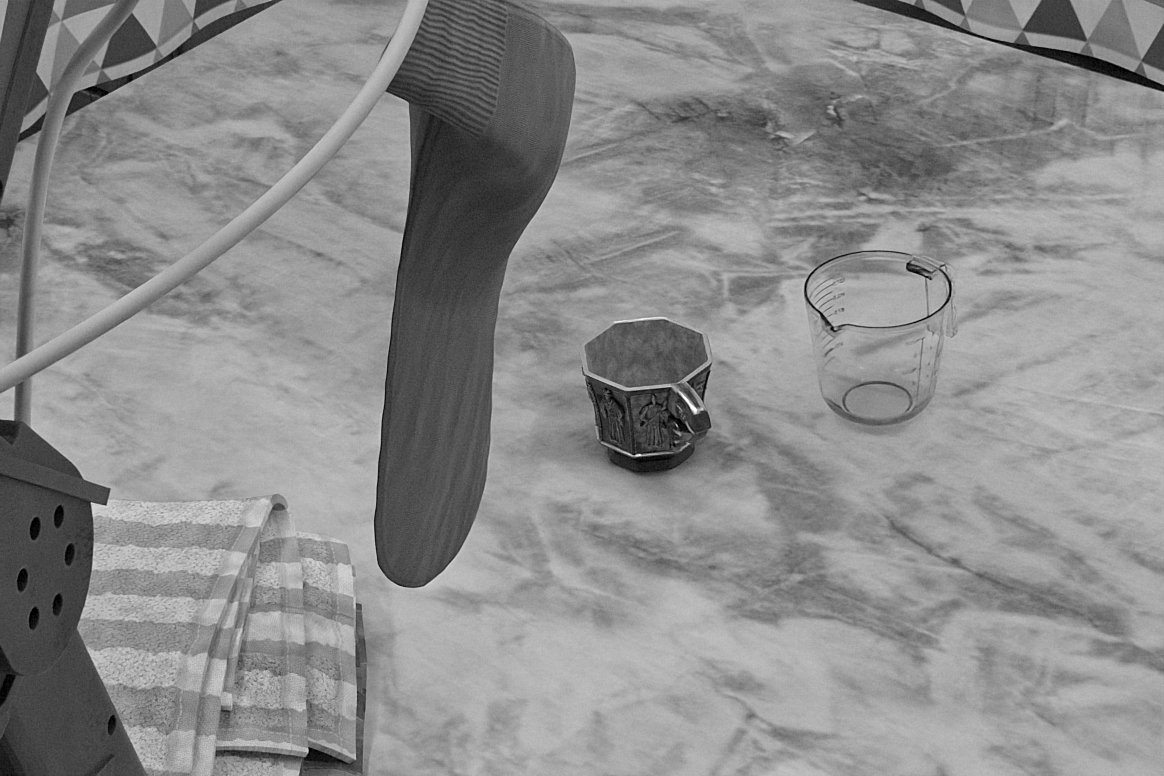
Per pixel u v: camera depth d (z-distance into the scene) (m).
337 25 1.782
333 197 1.600
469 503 1.142
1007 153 1.599
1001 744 1.183
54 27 1.696
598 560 1.305
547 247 1.541
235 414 1.422
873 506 1.328
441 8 0.972
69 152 1.663
